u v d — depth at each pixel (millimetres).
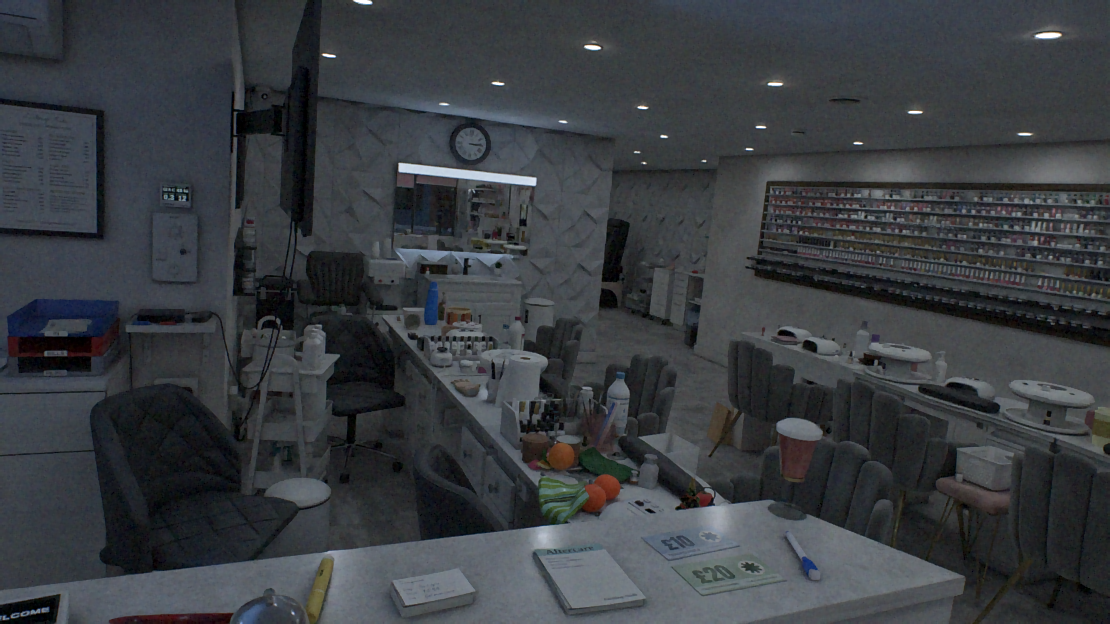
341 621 756
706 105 4322
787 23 2411
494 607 808
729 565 955
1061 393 3193
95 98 2452
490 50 3300
